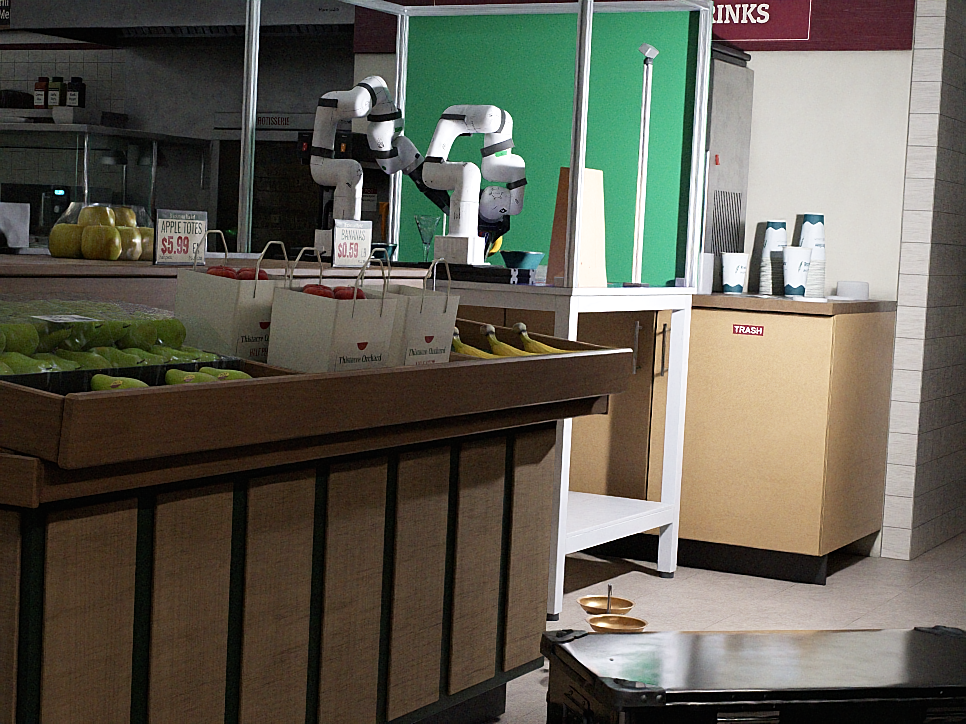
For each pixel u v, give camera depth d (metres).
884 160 6.025
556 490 4.798
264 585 2.889
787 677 2.862
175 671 2.695
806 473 5.462
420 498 3.325
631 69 5.574
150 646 2.643
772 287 6.069
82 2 9.366
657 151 5.542
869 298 6.068
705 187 5.852
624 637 3.094
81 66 10.634
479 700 3.756
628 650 2.996
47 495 2.304
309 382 2.731
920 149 5.987
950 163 6.141
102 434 2.315
